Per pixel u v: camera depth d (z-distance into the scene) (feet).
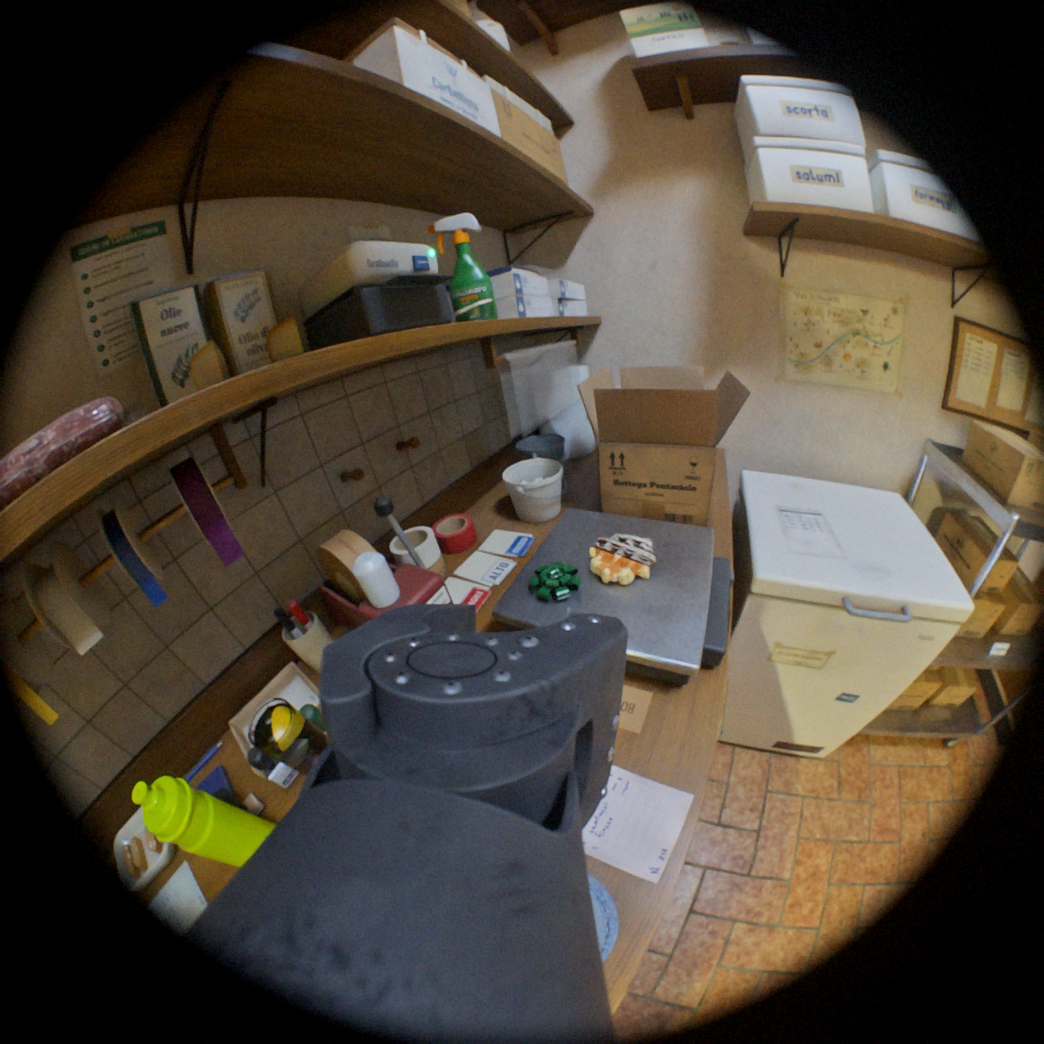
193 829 0.406
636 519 1.930
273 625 1.512
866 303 1.576
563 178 1.967
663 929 1.371
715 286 2.353
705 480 1.885
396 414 2.134
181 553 1.051
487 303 1.674
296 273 1.297
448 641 0.290
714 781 2.606
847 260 1.479
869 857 1.006
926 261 0.935
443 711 0.182
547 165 1.737
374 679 0.202
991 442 0.878
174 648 0.995
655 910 0.499
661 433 1.862
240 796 0.867
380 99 0.587
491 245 2.662
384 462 2.115
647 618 1.290
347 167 1.008
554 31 1.043
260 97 0.319
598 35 0.981
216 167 0.532
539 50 1.284
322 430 1.675
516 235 2.948
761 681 2.182
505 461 3.360
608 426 1.991
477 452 2.991
